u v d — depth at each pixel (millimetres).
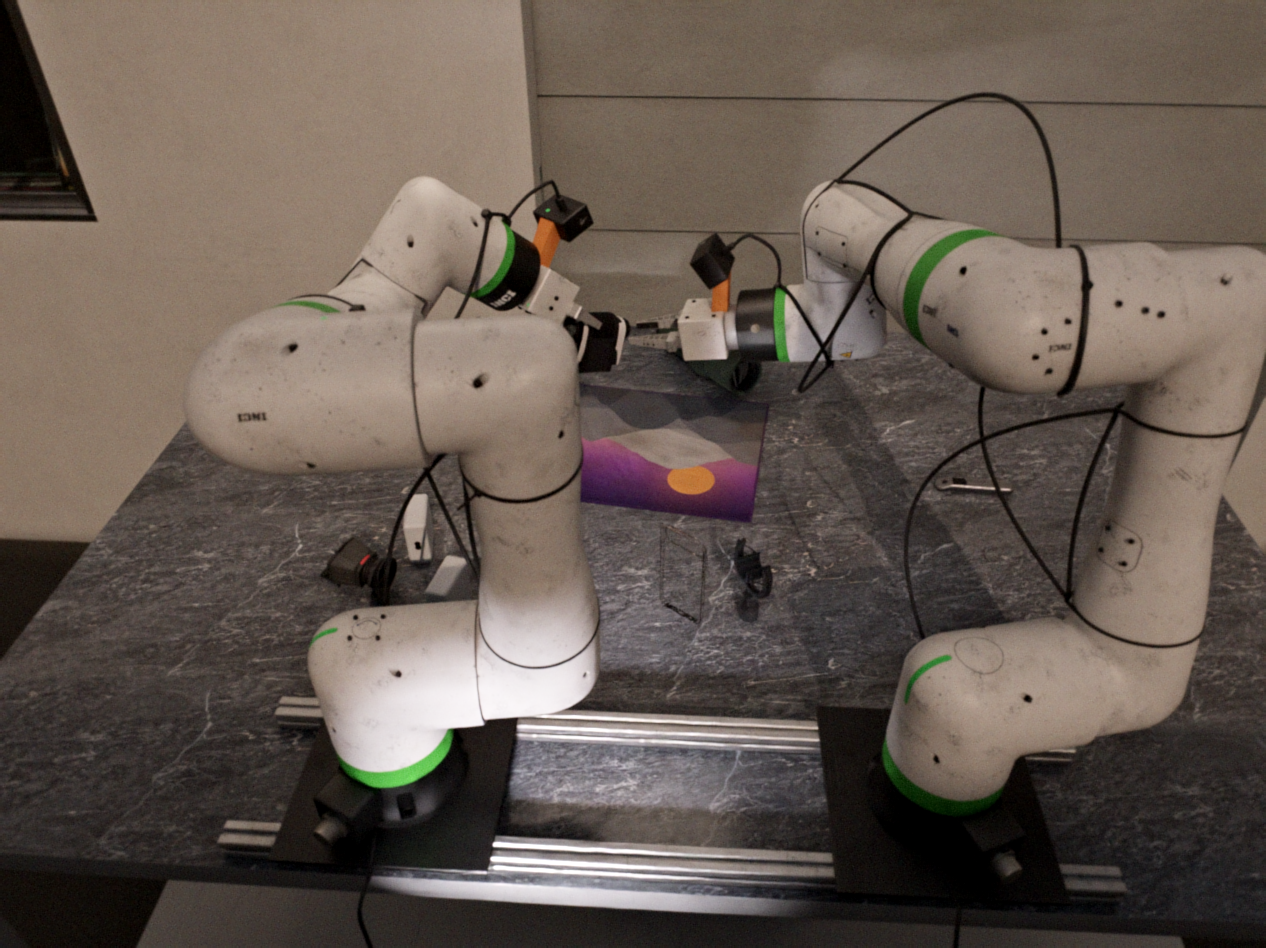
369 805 1027
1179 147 2100
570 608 892
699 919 1691
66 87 2014
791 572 1449
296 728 1219
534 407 689
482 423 689
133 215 2189
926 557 1474
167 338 2393
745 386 1822
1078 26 1954
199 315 2345
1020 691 921
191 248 2233
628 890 1043
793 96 2079
